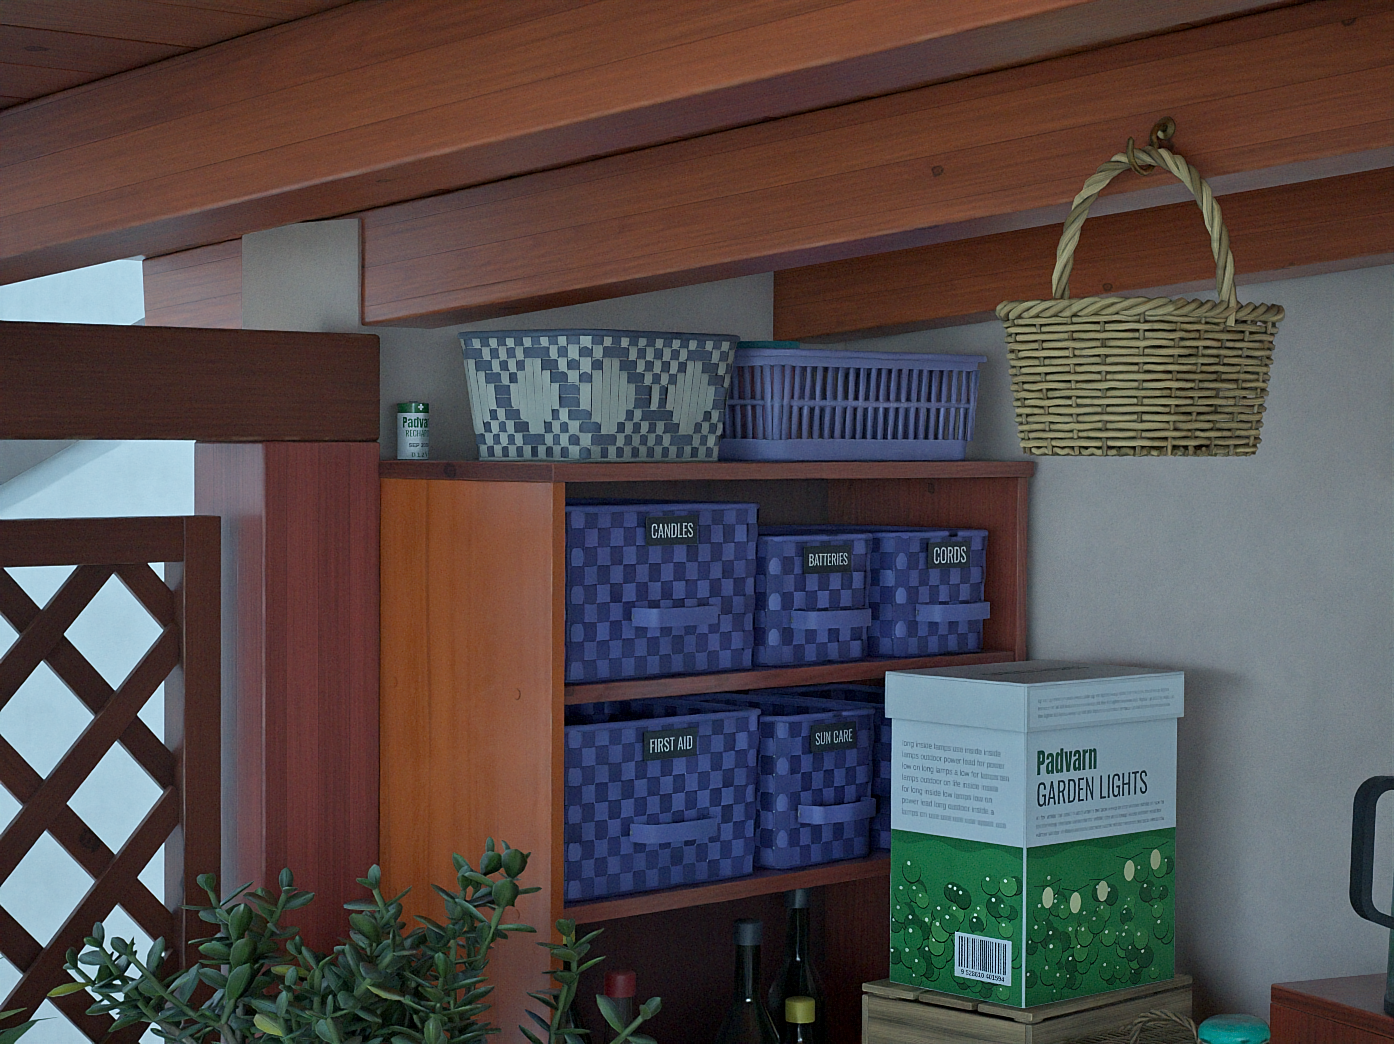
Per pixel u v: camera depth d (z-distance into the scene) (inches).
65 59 83.24
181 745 111.24
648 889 113.76
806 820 119.65
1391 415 116.78
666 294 129.04
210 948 96.46
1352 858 97.53
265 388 111.38
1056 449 86.03
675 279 106.43
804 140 99.20
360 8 77.31
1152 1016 108.78
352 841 115.04
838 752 121.81
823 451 120.79
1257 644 121.54
